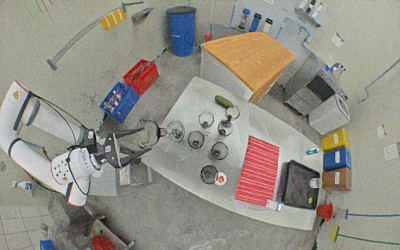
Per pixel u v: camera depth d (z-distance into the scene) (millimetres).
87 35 609
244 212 494
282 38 1270
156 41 1717
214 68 896
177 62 1966
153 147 582
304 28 864
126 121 1443
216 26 1661
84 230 664
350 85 915
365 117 737
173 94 1674
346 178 791
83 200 206
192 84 765
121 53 1201
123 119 1433
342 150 1038
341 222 624
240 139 645
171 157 573
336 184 944
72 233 457
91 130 171
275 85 2012
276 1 851
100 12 576
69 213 529
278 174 581
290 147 655
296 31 1039
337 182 938
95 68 929
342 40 600
